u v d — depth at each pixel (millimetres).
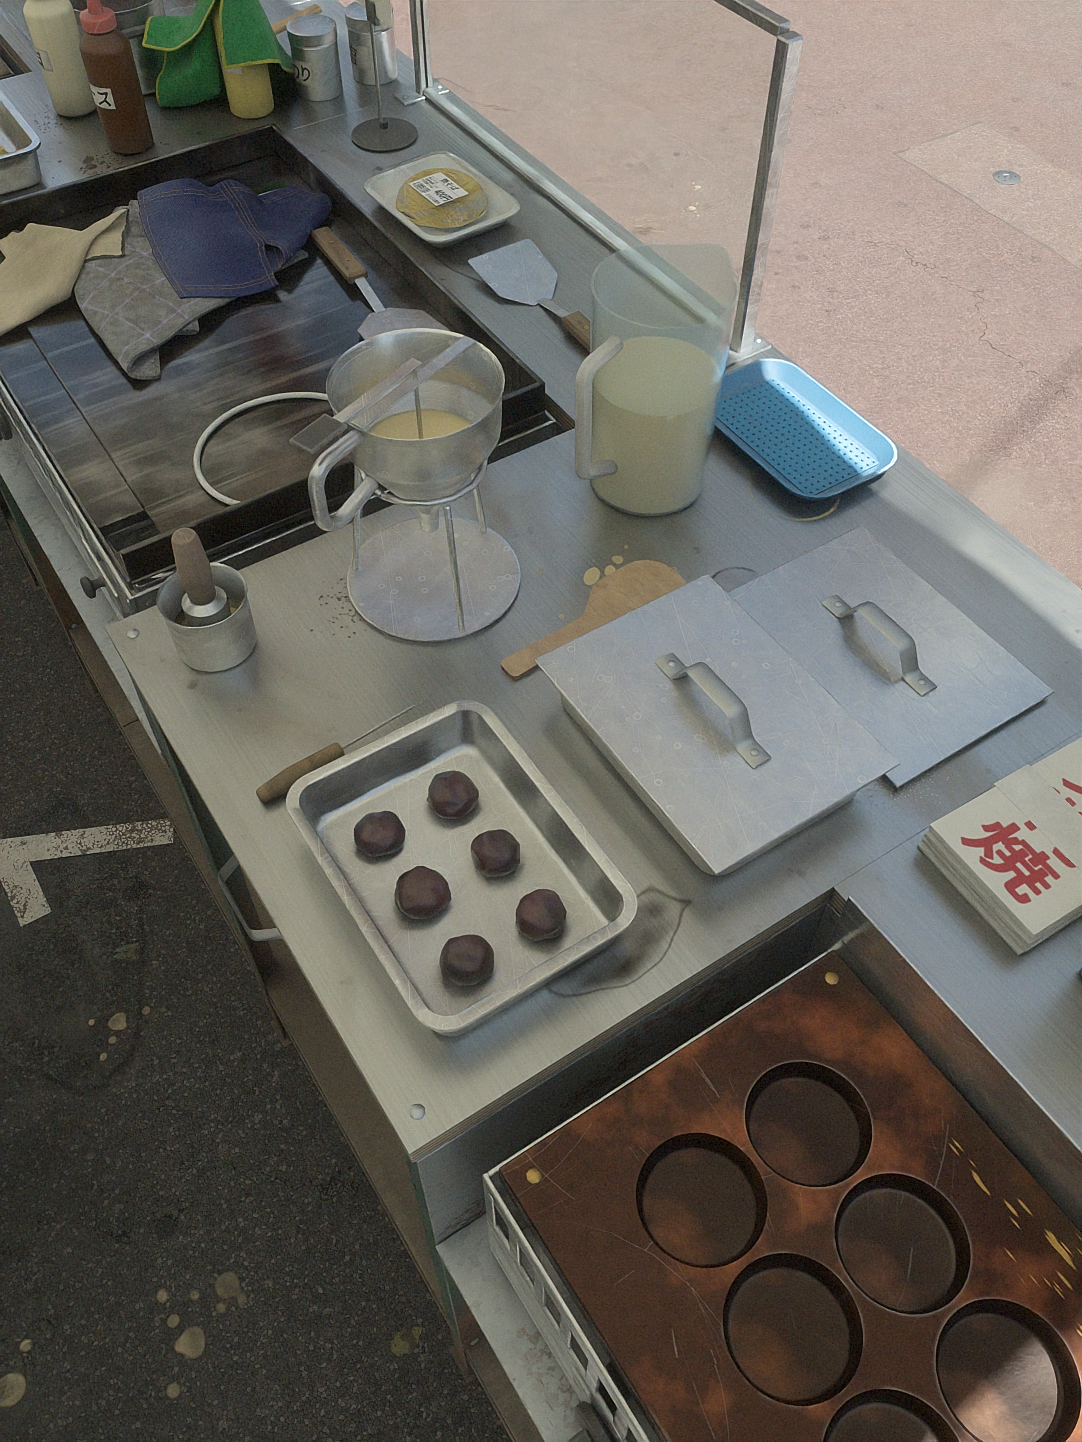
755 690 954
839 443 1201
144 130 1534
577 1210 760
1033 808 906
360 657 1036
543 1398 895
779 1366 723
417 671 1027
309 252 1413
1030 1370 722
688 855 910
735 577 1095
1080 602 1078
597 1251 746
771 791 896
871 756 916
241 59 1524
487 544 1117
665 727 932
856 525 1137
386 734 986
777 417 1225
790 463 1182
